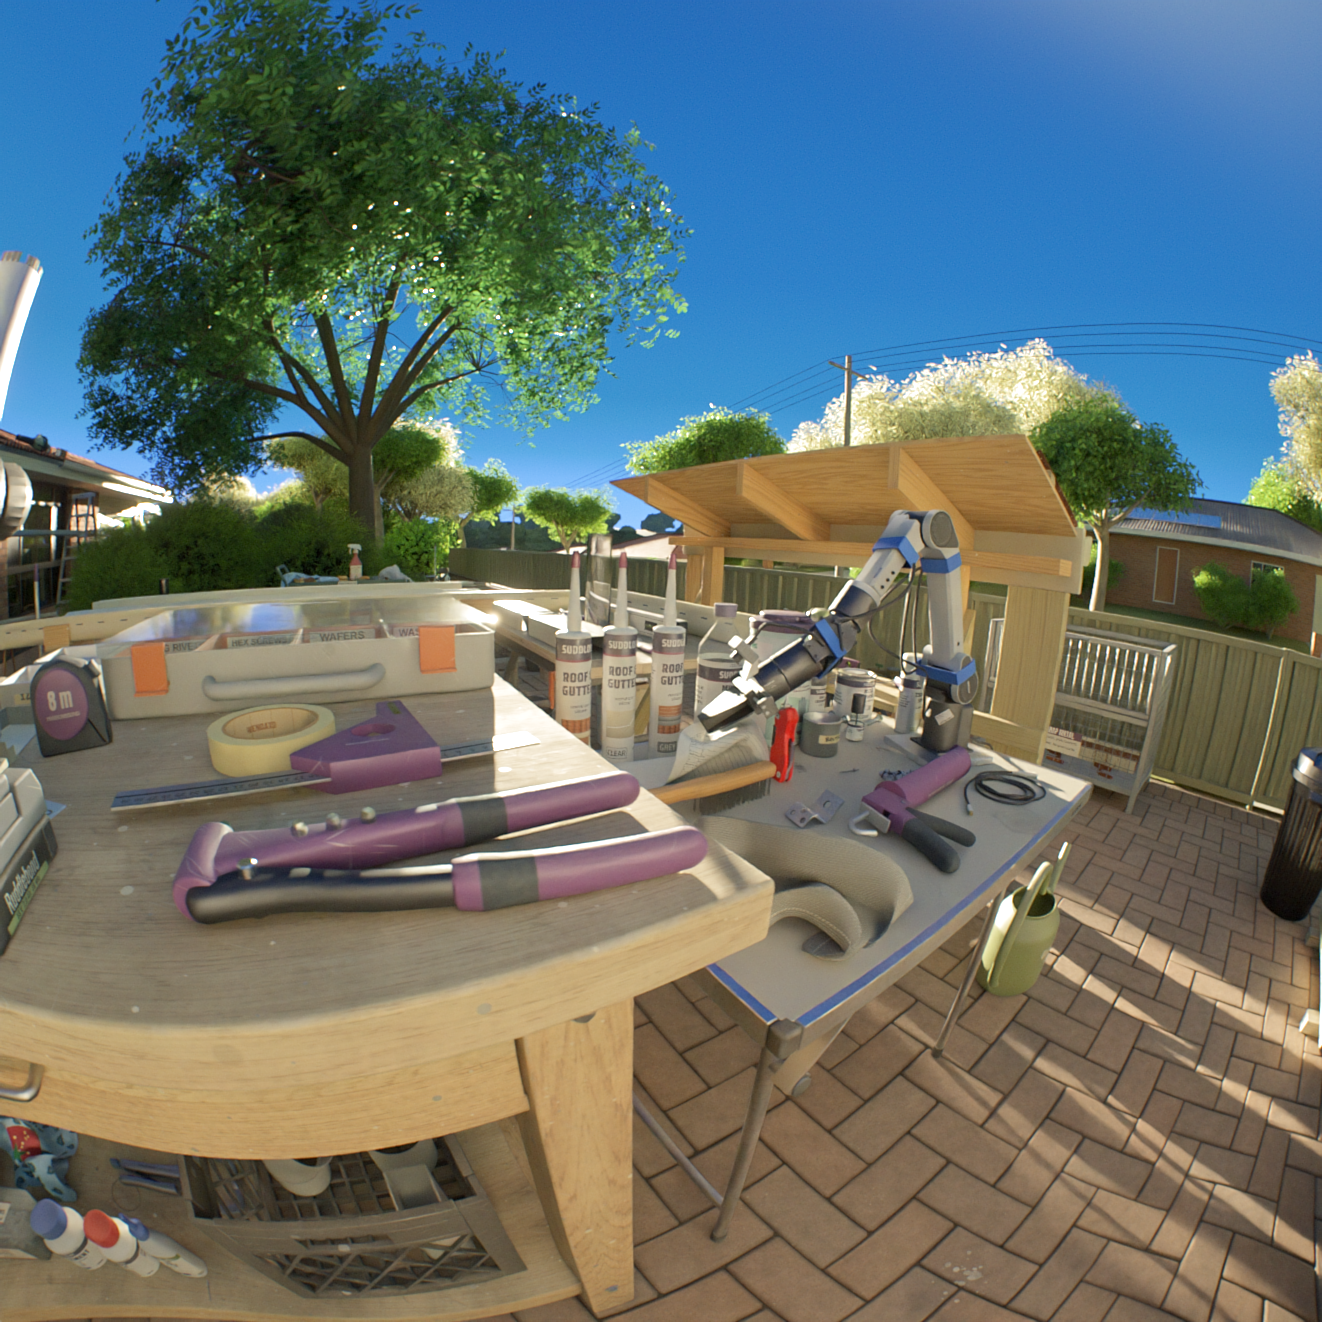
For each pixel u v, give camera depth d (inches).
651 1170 27.89
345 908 7.33
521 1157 22.38
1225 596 471.63
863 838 25.11
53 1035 2.40
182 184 87.83
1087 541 52.71
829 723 35.40
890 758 35.96
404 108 75.29
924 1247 18.80
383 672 19.00
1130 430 347.40
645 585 271.77
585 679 29.60
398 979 6.49
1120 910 53.48
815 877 19.50
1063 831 76.60
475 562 564.37
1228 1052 23.70
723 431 856.06
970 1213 20.71
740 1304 16.42
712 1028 42.48
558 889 8.69
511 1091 10.03
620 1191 12.76
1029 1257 14.20
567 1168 11.16
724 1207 20.73
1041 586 55.36
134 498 293.60
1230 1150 11.69
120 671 13.30
